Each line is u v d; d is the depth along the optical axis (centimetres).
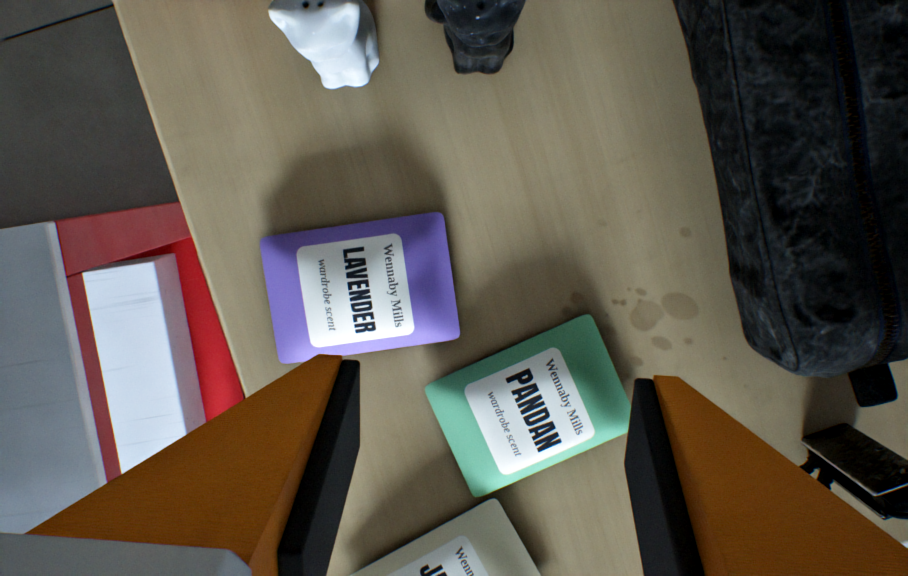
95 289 113.3
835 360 44.5
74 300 68.2
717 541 7.1
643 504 9.2
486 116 51.5
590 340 52.2
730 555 6.9
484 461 52.4
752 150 43.8
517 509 53.9
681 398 9.6
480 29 41.0
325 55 41.9
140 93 135.5
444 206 52.0
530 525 54.1
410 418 53.3
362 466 53.5
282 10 40.2
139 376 114.5
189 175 51.6
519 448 51.9
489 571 52.7
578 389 51.6
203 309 123.9
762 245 44.4
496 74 51.3
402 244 50.8
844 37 42.8
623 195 52.1
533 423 51.7
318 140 51.5
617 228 52.3
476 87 51.4
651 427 9.3
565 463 53.7
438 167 51.8
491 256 52.4
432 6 47.3
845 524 7.4
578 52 51.3
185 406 116.9
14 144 136.0
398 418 53.3
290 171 51.7
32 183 136.6
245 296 52.4
